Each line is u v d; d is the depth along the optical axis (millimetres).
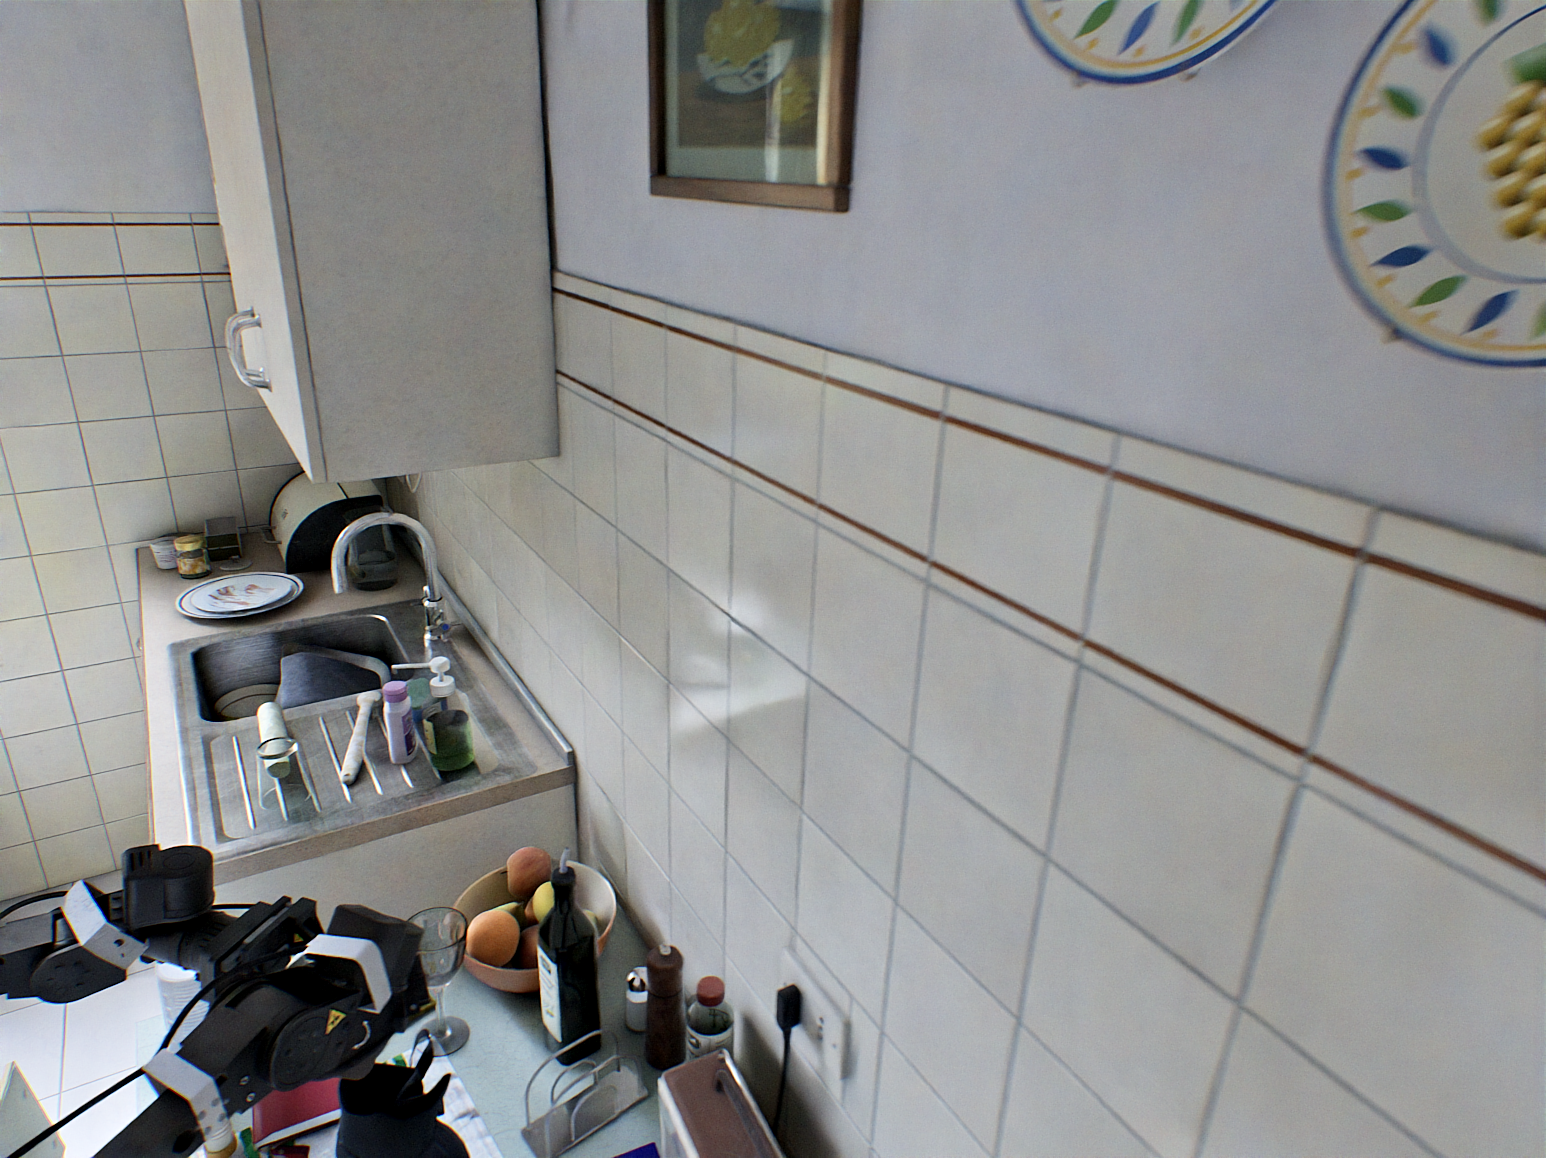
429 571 1980
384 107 1171
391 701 1590
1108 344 586
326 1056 760
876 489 796
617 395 1218
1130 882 635
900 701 818
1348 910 510
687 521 1109
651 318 1098
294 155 1141
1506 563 421
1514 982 447
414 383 1296
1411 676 463
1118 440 584
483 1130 1180
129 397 2344
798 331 865
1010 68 613
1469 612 437
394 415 1296
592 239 1219
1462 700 445
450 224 1252
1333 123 436
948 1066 850
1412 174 424
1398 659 466
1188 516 551
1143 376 569
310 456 1263
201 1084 681
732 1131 1033
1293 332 489
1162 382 559
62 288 2209
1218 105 502
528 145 1267
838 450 832
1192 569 555
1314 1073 544
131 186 2216
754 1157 1006
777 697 999
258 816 1489
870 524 811
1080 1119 716
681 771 1251
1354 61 444
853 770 899
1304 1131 556
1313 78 461
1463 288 413
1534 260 395
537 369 1373
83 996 924
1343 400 474
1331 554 485
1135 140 547
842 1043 991
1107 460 592
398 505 2616
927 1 664
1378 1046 509
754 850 1107
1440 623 448
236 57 1180
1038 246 618
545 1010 1263
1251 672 534
